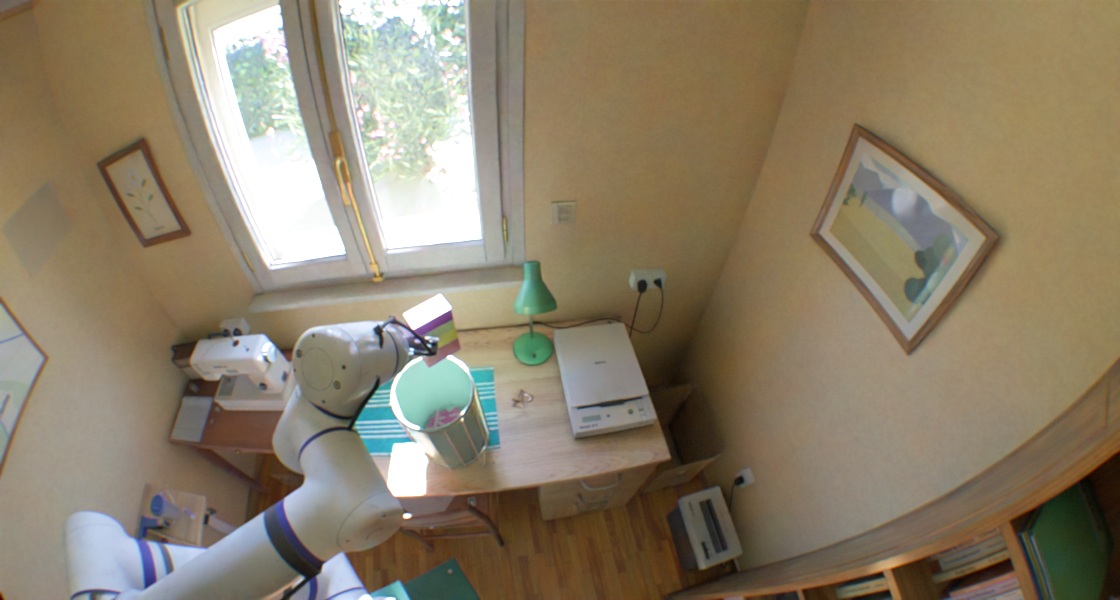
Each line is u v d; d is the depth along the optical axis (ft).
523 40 2.422
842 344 2.819
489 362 4.250
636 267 4.454
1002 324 1.281
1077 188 0.652
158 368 2.856
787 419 3.606
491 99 2.688
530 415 3.807
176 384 3.174
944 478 1.614
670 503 5.370
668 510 5.283
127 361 2.292
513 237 3.756
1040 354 0.984
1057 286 0.868
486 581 4.315
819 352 3.125
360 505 1.087
